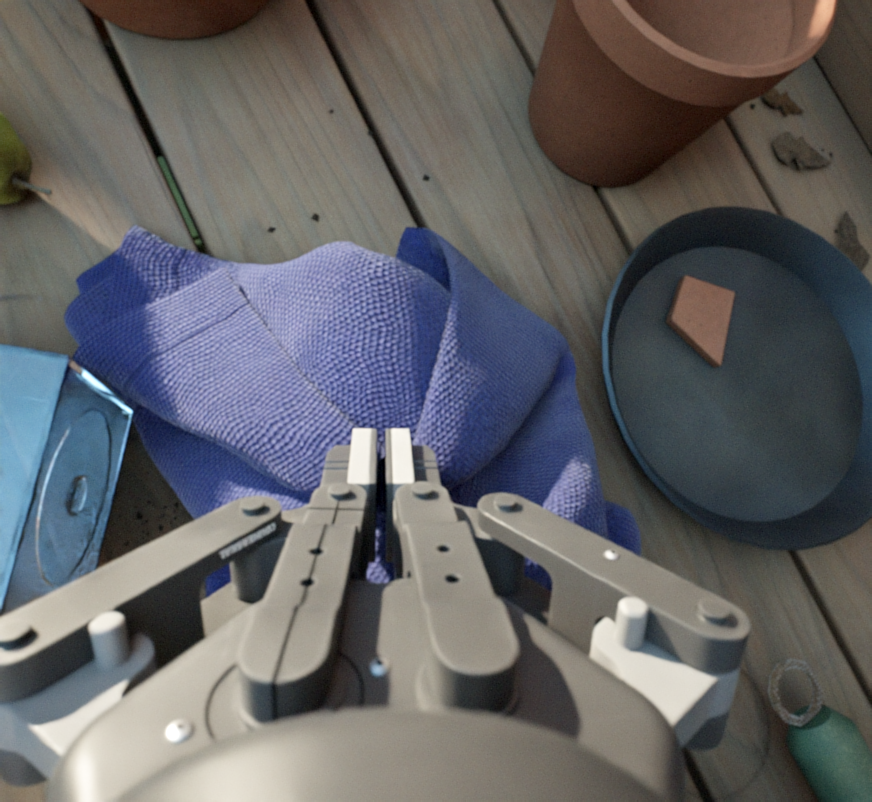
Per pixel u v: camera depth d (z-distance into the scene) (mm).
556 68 281
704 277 327
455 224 308
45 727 90
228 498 210
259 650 85
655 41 226
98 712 93
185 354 218
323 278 214
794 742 253
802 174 362
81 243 269
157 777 53
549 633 104
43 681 96
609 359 285
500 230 313
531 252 314
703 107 255
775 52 266
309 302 214
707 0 298
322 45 314
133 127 284
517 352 232
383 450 191
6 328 255
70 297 263
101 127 281
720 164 351
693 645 104
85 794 74
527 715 87
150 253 261
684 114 259
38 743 90
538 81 306
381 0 327
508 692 86
